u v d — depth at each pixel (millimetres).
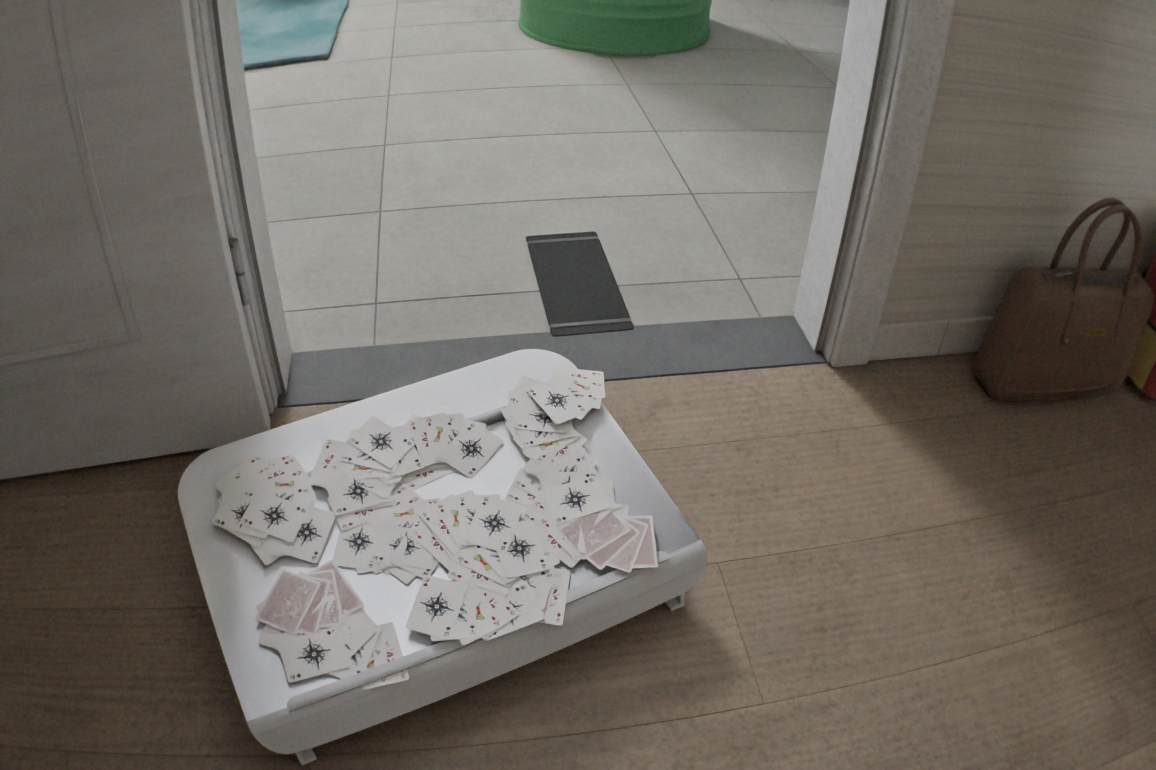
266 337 1110
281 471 920
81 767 720
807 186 1711
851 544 1002
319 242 1487
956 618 913
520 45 2327
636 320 1332
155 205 847
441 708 825
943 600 934
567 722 819
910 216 1116
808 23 2679
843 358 1249
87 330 913
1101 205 1039
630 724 818
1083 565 965
